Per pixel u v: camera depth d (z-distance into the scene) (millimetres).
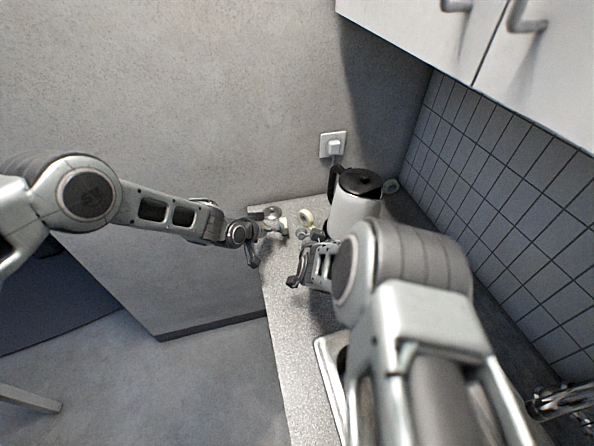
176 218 477
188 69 631
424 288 187
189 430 1235
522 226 616
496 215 675
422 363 160
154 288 1159
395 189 1007
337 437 524
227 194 911
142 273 1074
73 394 1327
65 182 296
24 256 278
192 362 1431
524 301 645
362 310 191
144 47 582
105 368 1407
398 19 407
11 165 299
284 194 977
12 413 1272
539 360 623
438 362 161
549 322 597
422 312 172
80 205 310
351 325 205
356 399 181
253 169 869
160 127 705
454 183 790
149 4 537
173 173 806
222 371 1403
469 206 752
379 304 175
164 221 445
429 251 204
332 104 783
